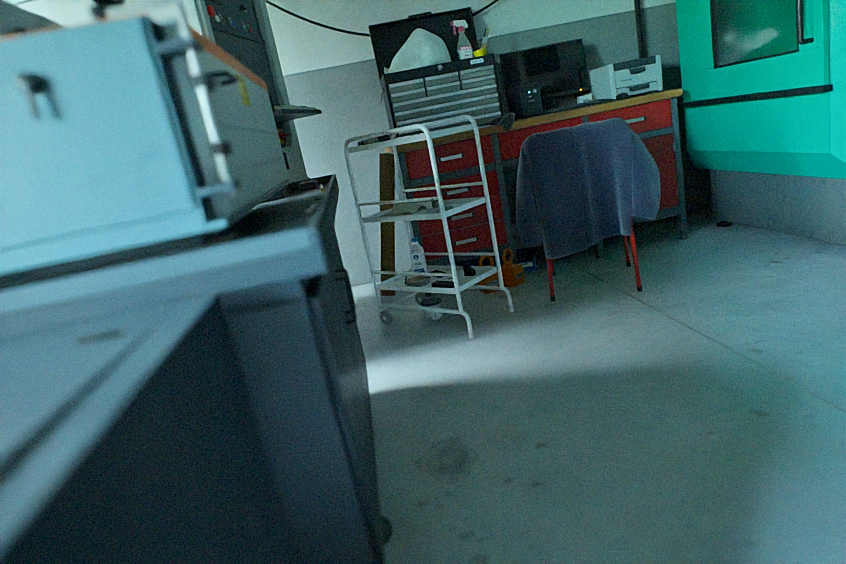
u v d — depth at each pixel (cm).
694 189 394.0
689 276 272.8
